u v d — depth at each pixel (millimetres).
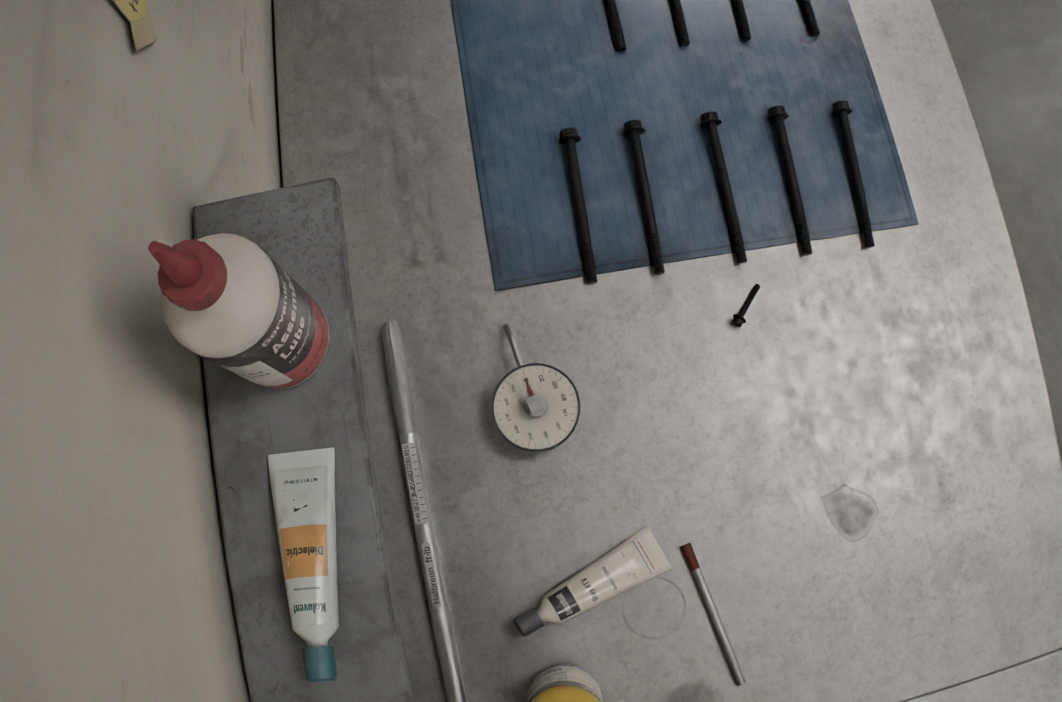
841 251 887
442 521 836
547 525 835
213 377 590
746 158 904
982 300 877
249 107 821
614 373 864
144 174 538
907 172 905
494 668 808
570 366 865
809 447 848
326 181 618
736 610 818
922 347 868
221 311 447
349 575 564
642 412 856
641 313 875
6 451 331
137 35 529
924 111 920
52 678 325
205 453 579
